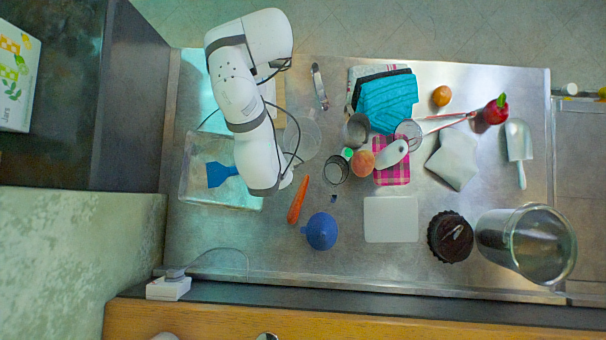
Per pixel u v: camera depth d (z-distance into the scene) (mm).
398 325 670
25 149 652
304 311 705
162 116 960
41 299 518
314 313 697
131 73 788
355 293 852
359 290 862
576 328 703
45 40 672
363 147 956
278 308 714
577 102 960
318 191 946
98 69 665
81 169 647
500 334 665
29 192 488
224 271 899
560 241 783
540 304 862
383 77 912
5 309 457
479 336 666
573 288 912
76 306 599
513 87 967
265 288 844
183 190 934
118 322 677
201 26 1942
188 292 769
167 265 926
